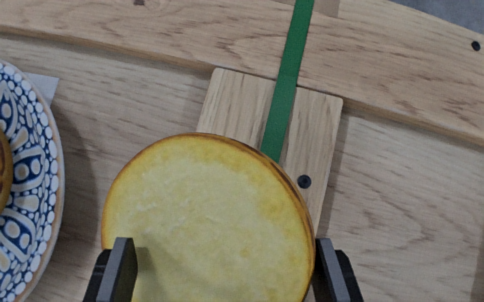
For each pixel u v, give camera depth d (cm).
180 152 15.5
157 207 15.9
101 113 25.2
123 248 14.5
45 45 26.2
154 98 25.6
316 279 15.2
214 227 15.1
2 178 21.7
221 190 15.0
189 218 15.4
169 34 24.5
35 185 23.3
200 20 24.8
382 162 25.1
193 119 25.3
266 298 14.4
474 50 25.2
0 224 22.8
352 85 24.2
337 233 24.1
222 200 14.9
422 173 25.1
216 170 15.0
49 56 26.0
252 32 24.7
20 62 25.9
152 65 26.1
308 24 24.9
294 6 25.2
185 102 25.6
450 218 24.5
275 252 14.3
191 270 15.4
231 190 14.8
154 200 15.9
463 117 24.0
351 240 24.0
